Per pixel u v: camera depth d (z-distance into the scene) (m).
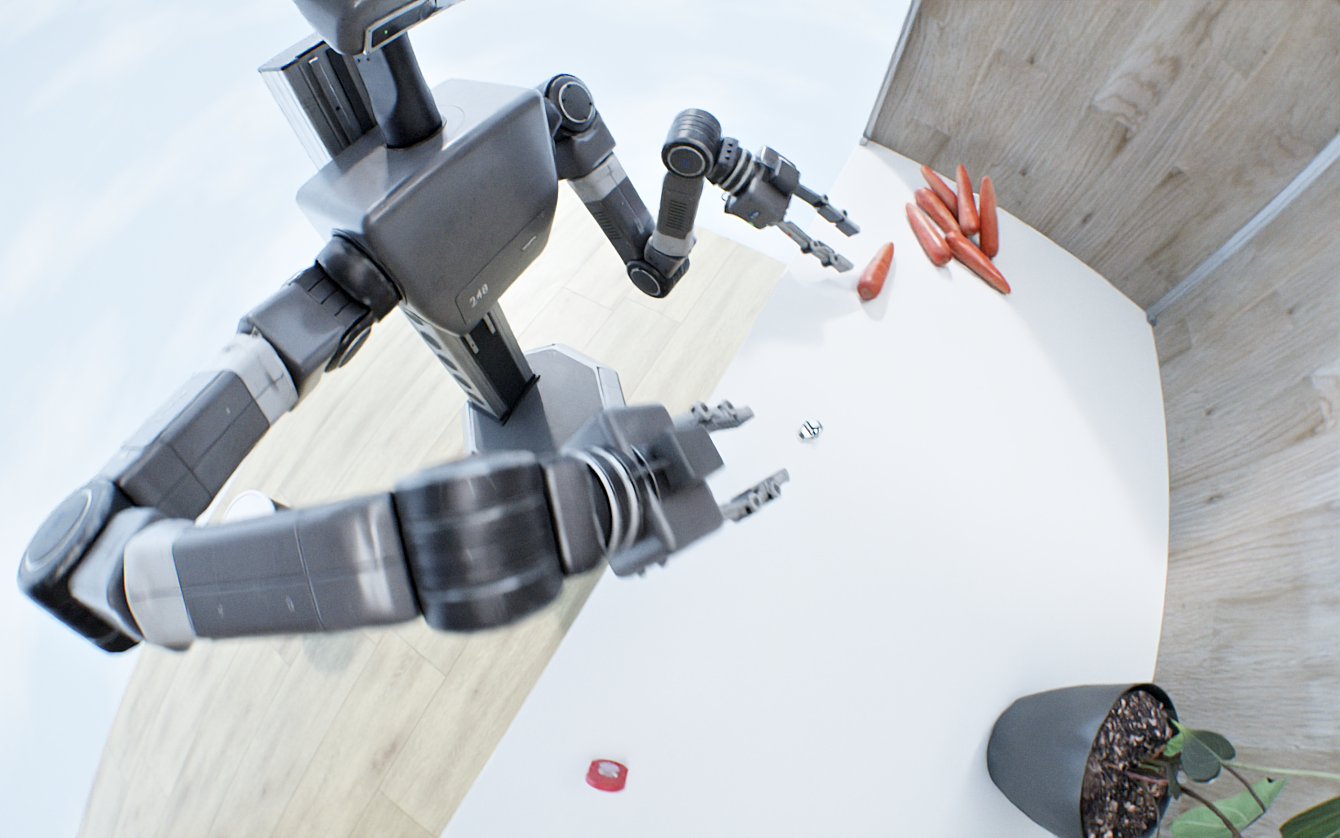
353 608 0.148
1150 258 0.582
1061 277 0.678
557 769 0.368
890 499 0.491
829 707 0.398
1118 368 0.594
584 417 1.137
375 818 0.878
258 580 0.140
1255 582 0.272
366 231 0.344
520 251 0.578
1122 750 0.221
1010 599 0.439
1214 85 0.280
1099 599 0.431
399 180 0.356
